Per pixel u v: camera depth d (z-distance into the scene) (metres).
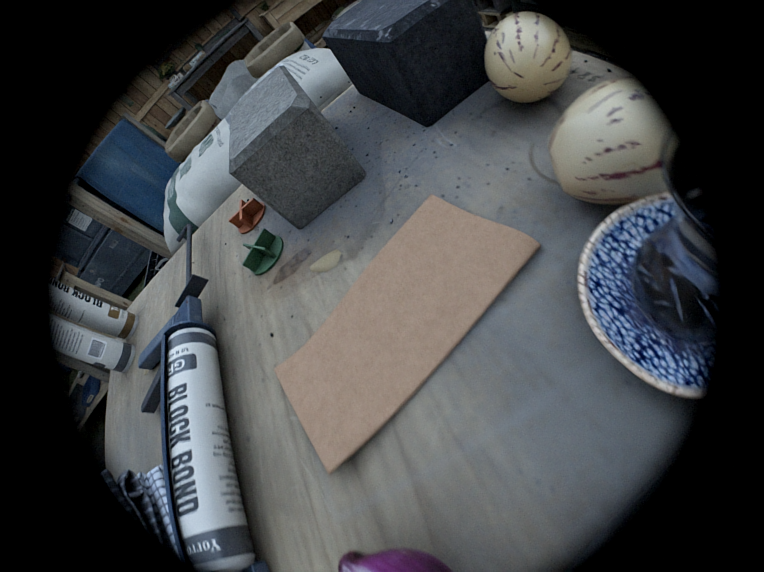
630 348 0.124
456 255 0.205
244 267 0.355
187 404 0.224
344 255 0.272
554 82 0.198
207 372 0.255
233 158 0.252
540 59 0.183
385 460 0.175
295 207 0.304
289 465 0.206
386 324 0.211
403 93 0.274
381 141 0.322
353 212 0.293
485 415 0.159
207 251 0.436
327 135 0.261
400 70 0.241
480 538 0.134
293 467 0.204
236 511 0.186
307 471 0.197
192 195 0.584
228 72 1.529
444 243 0.215
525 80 0.196
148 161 1.140
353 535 0.164
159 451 0.295
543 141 0.215
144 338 0.434
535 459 0.138
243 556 0.164
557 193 0.192
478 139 0.250
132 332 0.471
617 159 0.127
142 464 0.304
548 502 0.127
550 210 0.190
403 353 0.195
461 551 0.135
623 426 0.124
